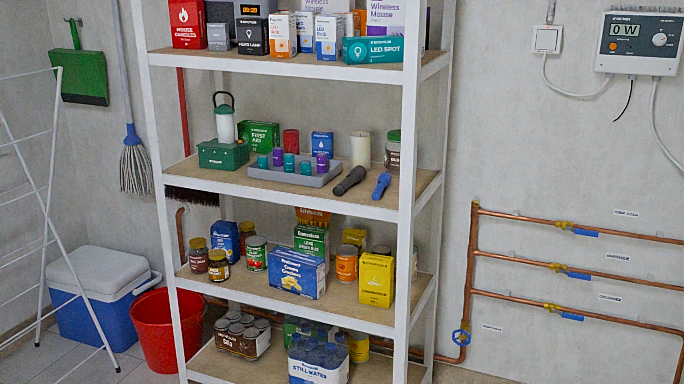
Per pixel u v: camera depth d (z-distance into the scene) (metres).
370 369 2.219
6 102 2.355
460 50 1.872
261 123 2.106
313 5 1.844
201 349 2.337
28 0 2.380
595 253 1.928
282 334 2.424
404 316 1.749
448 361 2.227
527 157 1.907
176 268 2.692
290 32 1.659
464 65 1.884
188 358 2.398
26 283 2.565
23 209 2.498
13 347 2.536
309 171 1.833
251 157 2.075
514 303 2.101
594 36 1.712
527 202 1.957
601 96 1.760
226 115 1.943
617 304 1.958
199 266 2.073
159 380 2.364
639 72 1.644
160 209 1.980
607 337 2.011
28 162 2.488
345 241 2.093
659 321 1.924
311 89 2.121
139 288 2.533
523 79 1.829
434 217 2.021
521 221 1.988
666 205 1.794
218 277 2.026
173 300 2.107
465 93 1.913
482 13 1.809
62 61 2.433
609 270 1.930
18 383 2.351
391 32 1.662
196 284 2.039
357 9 1.800
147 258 2.743
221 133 1.964
